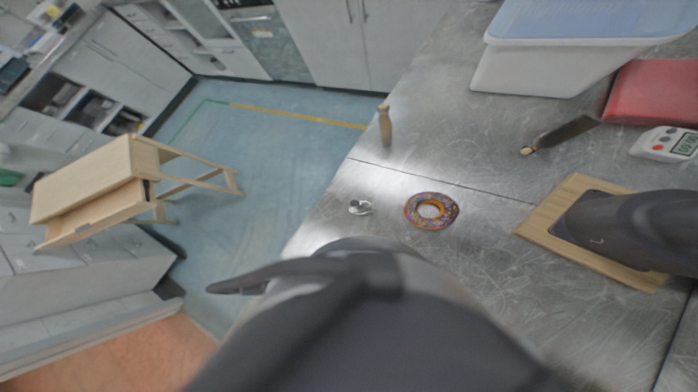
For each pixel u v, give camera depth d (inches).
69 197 39.71
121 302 50.71
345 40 44.31
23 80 58.09
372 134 17.62
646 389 9.07
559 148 13.10
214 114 84.06
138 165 38.45
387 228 14.67
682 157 10.66
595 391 9.47
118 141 40.33
